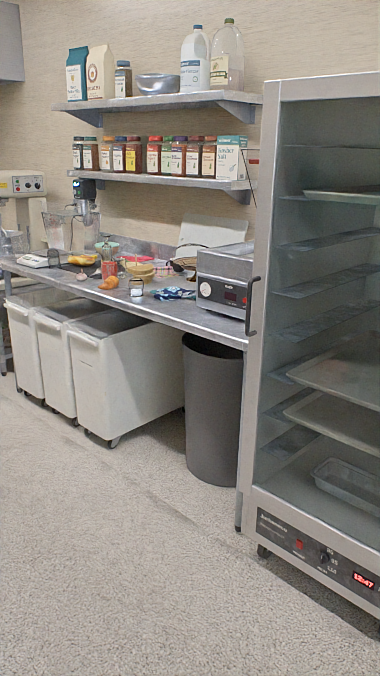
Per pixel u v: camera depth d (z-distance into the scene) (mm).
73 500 2346
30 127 3786
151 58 2802
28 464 2606
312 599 1849
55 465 2602
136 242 3207
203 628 1729
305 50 2188
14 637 1685
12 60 3582
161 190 2996
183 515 2263
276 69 2303
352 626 1747
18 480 2479
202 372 2267
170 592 1867
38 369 3031
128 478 2510
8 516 2236
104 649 1650
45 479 2490
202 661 1617
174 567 1980
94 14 3028
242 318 1963
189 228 2867
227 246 2136
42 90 3571
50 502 2329
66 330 2689
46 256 2834
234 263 1923
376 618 1779
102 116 3197
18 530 2156
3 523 2194
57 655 1628
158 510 2291
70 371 2782
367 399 1603
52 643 1667
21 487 2428
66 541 2100
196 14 2529
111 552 2047
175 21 2629
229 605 1819
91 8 3034
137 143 3040
